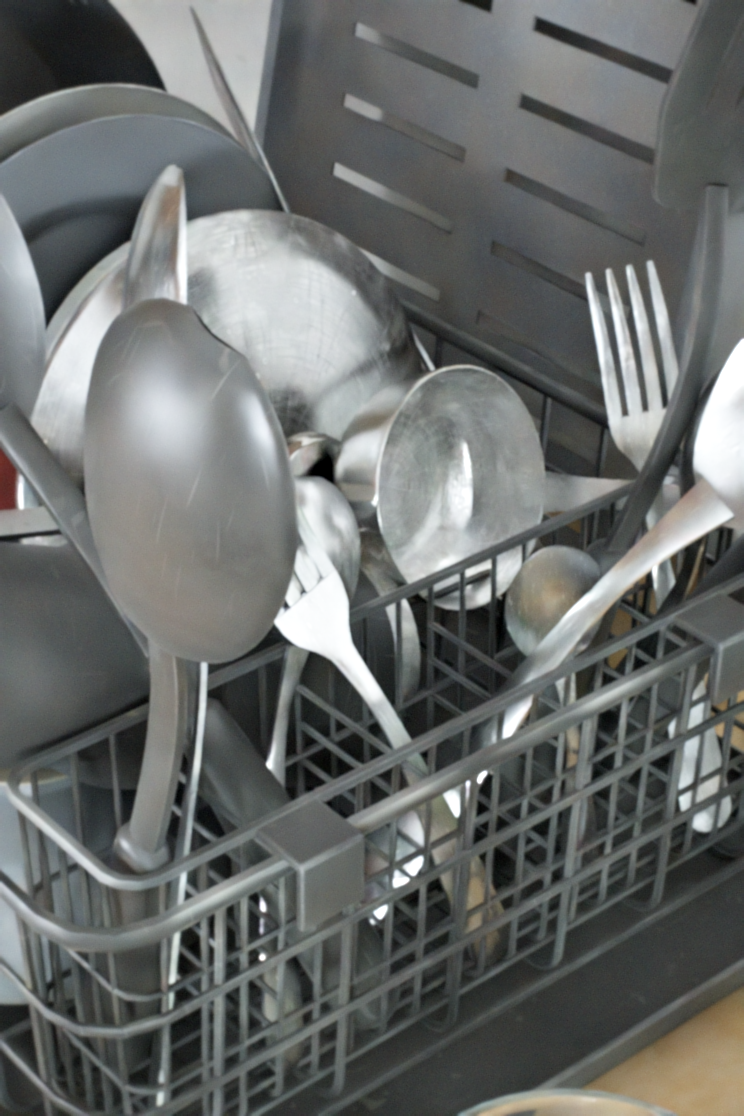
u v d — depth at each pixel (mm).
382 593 771
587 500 815
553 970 750
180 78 1191
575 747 724
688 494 684
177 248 599
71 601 660
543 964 755
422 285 1092
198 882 719
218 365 460
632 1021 767
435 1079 745
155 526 487
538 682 687
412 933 802
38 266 857
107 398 486
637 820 760
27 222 832
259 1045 697
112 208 864
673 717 746
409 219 1001
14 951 729
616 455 932
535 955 794
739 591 753
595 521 858
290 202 1059
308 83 1035
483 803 767
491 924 709
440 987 780
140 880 610
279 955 644
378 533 771
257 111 1046
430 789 654
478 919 736
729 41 666
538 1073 747
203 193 877
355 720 753
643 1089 747
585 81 910
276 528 473
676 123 672
